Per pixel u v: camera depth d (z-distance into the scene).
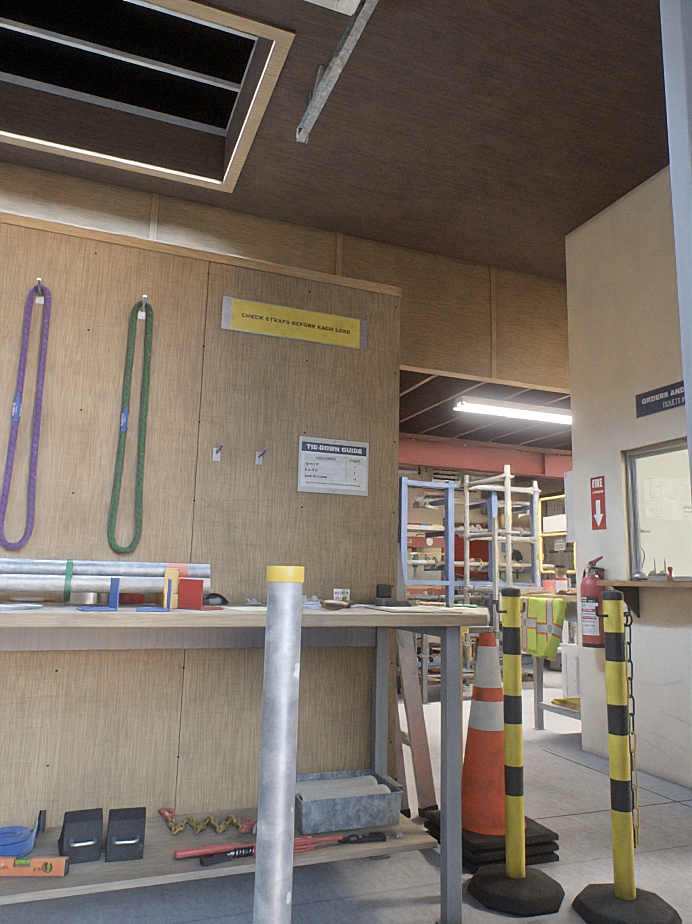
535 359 5.102
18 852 1.864
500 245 4.771
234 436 2.537
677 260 1.025
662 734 3.522
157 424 2.441
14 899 1.655
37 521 2.252
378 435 2.753
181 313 2.535
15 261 2.351
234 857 1.886
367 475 2.704
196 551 2.423
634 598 3.736
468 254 4.914
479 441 7.259
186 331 2.531
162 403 2.459
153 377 2.461
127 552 2.300
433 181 4.024
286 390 2.639
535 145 3.669
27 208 3.939
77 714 2.208
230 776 2.349
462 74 3.167
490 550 6.831
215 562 2.441
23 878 1.744
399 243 4.777
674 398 3.629
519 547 10.102
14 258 2.351
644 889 2.222
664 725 3.515
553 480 9.891
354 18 2.627
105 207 4.104
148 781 2.254
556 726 4.709
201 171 4.042
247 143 3.683
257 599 2.476
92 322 2.413
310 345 2.704
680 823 2.847
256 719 2.410
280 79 3.227
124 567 1.978
